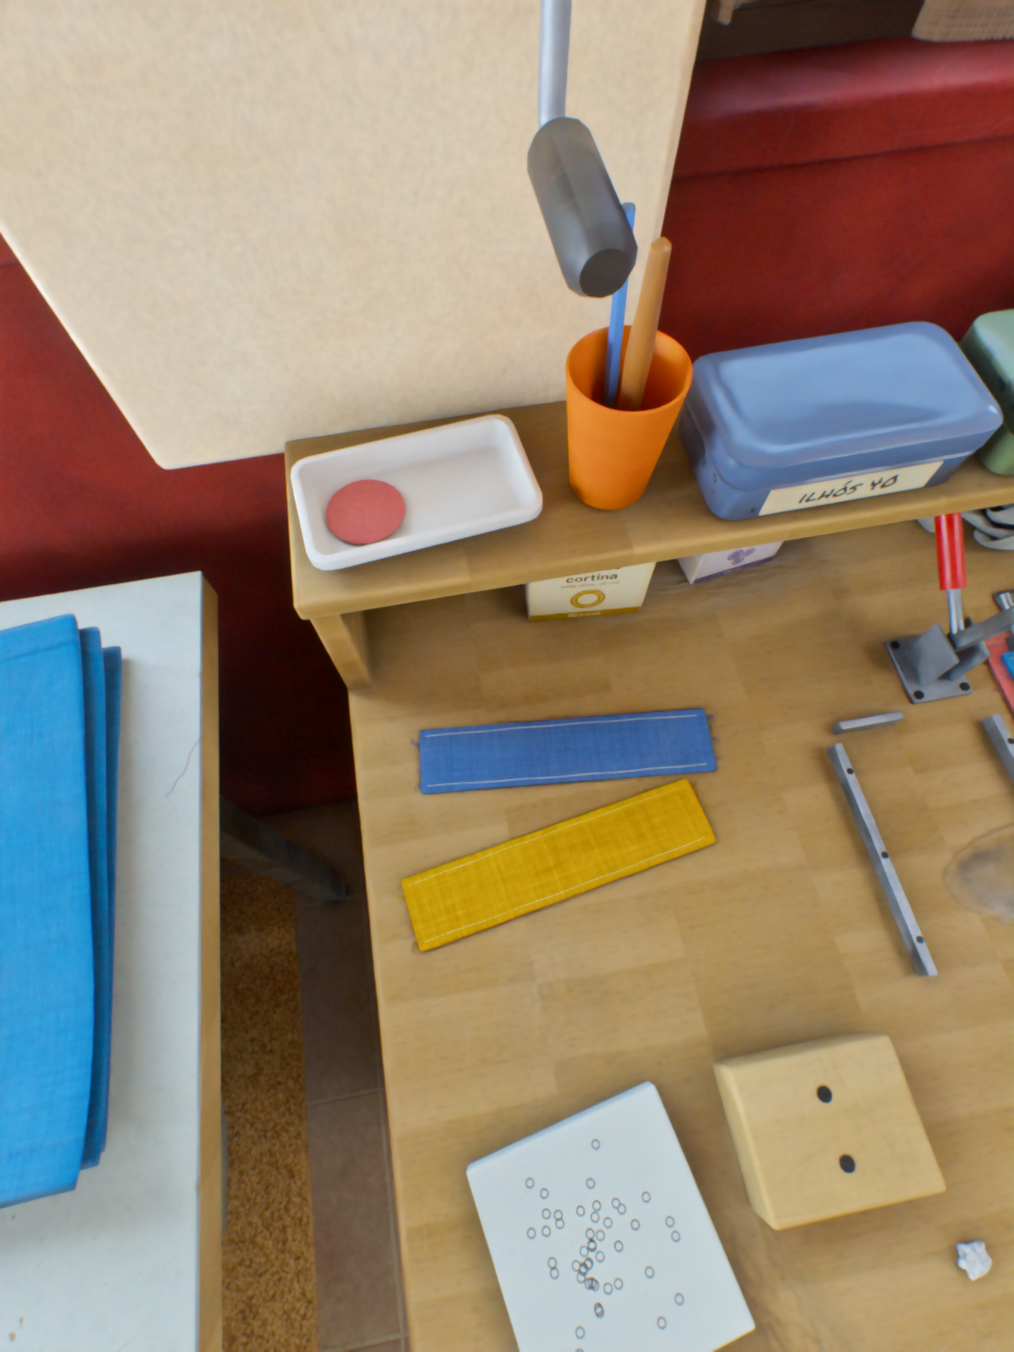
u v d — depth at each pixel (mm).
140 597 454
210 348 349
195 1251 306
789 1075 352
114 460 465
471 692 486
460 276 339
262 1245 857
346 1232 1011
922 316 479
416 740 471
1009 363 365
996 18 263
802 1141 340
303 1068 948
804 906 420
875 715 460
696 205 379
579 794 453
